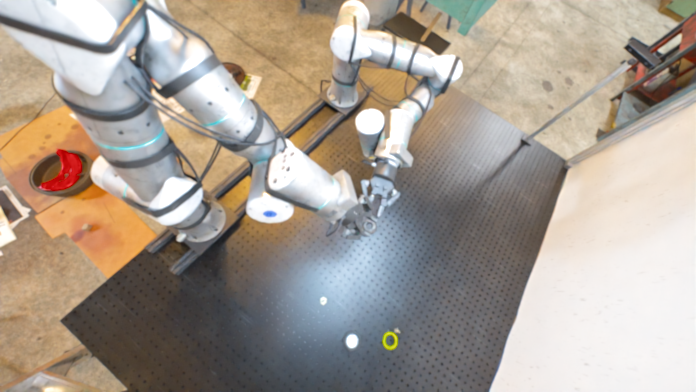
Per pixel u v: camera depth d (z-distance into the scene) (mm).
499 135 1416
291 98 2205
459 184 1248
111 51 300
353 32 872
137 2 341
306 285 946
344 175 613
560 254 1042
